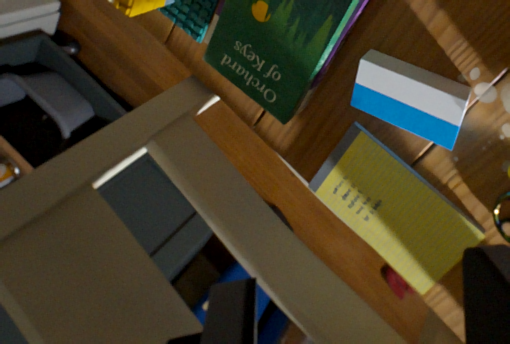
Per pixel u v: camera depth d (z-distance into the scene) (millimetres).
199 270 1806
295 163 479
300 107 427
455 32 363
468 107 377
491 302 70
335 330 415
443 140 366
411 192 416
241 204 458
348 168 442
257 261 428
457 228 404
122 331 356
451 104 354
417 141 406
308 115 455
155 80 1700
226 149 1628
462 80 372
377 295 1482
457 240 407
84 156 408
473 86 369
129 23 1678
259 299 1480
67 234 374
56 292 349
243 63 415
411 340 1464
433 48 375
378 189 432
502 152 373
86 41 1815
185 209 1462
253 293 65
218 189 455
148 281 384
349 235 1471
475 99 372
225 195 455
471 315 76
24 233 361
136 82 1750
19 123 1751
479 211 397
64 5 1813
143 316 368
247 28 402
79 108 1631
